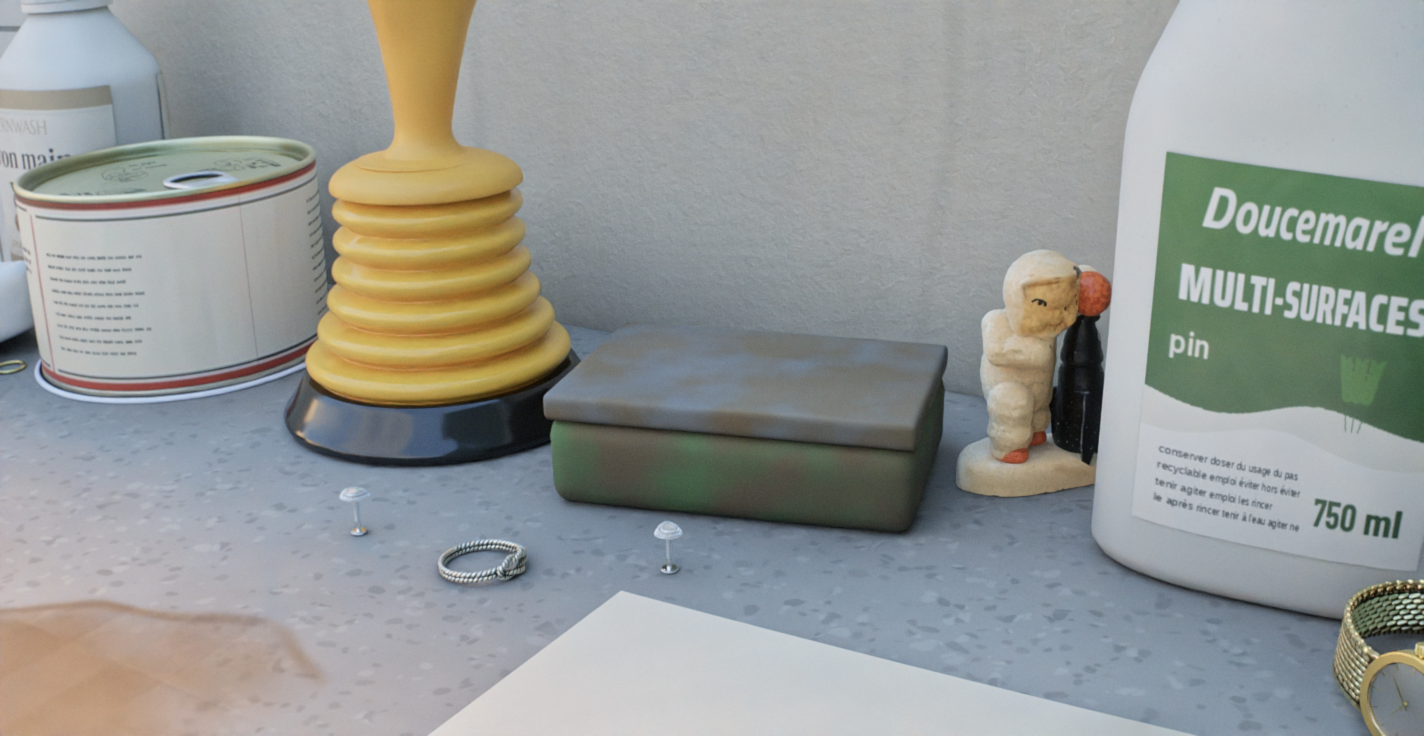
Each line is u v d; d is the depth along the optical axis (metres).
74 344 0.415
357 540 0.337
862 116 0.434
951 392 0.450
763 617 0.310
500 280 0.393
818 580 0.328
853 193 0.444
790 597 0.319
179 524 0.341
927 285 0.444
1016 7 0.403
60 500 0.351
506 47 0.479
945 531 0.354
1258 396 0.301
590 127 0.476
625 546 0.340
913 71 0.422
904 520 0.348
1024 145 0.416
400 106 0.382
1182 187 0.295
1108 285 0.369
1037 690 0.286
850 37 0.427
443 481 0.372
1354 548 0.304
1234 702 0.283
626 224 0.483
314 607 0.306
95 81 0.469
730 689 0.276
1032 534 0.354
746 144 0.454
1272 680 0.291
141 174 0.453
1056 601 0.321
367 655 0.288
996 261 0.432
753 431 0.344
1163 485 0.319
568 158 0.484
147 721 0.259
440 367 0.387
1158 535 0.324
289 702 0.269
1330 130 0.277
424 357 0.381
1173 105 0.293
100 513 0.345
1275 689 0.287
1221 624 0.313
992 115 0.417
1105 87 0.400
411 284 0.379
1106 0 0.391
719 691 0.276
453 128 0.500
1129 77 0.396
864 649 0.299
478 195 0.380
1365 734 0.272
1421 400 0.289
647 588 0.321
